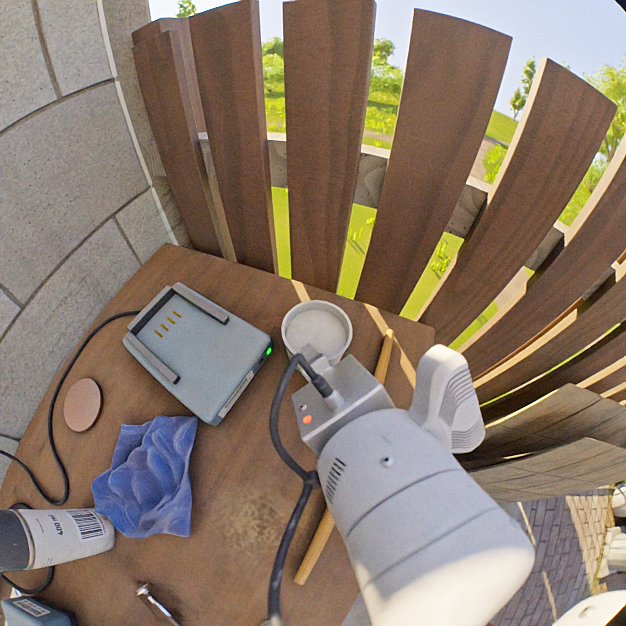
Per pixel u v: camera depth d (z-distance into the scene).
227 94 0.234
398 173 0.248
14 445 0.220
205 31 0.161
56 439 0.238
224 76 0.213
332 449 0.117
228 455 0.261
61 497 0.185
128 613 0.102
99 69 0.194
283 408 0.299
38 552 0.064
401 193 0.266
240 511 0.220
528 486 0.435
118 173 0.347
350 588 0.159
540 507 0.646
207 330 0.315
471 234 0.262
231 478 0.244
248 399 0.305
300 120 0.240
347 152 0.253
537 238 0.209
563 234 0.195
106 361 0.328
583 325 0.238
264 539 0.200
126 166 0.356
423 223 0.284
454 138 0.185
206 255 0.468
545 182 0.159
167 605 0.127
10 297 0.220
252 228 0.425
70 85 0.170
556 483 0.354
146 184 0.422
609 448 0.175
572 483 0.318
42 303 0.281
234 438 0.274
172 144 0.325
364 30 0.132
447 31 0.102
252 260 0.500
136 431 0.255
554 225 0.200
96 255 0.372
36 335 0.278
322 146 0.259
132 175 0.379
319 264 0.430
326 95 0.204
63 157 0.230
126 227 0.421
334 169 0.278
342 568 0.176
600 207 0.128
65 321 0.337
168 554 0.175
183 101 0.256
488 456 0.600
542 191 0.168
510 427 0.431
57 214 0.264
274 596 0.053
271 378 0.323
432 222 0.276
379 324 0.372
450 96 0.153
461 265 0.302
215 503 0.224
